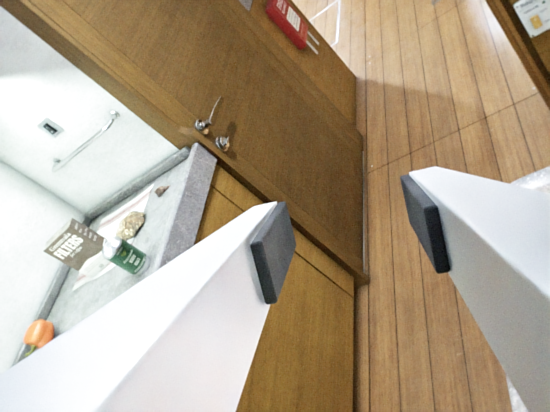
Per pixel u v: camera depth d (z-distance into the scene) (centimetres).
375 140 253.2
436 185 7.9
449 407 151.1
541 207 5.1
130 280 134.9
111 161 165.6
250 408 131.3
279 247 8.8
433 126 229.0
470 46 243.8
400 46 288.2
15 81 145.0
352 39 335.0
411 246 197.3
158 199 154.6
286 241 9.6
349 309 186.8
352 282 196.0
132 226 150.1
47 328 146.6
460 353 158.4
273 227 8.7
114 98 145.1
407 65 272.0
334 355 168.5
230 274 6.3
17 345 153.3
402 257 197.2
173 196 147.8
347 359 173.4
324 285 180.1
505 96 208.7
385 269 199.7
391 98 264.6
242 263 7.0
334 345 170.7
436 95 240.3
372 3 345.3
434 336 168.0
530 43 140.5
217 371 5.2
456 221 5.8
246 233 7.8
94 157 165.2
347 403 163.8
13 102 151.2
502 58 223.3
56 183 177.9
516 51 143.6
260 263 7.6
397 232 206.7
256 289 7.4
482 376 149.6
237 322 6.2
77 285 159.7
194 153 151.2
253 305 7.1
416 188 8.5
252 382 135.3
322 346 165.3
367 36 322.8
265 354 143.3
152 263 131.6
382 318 187.0
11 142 164.7
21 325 156.4
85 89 144.0
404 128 242.6
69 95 146.4
